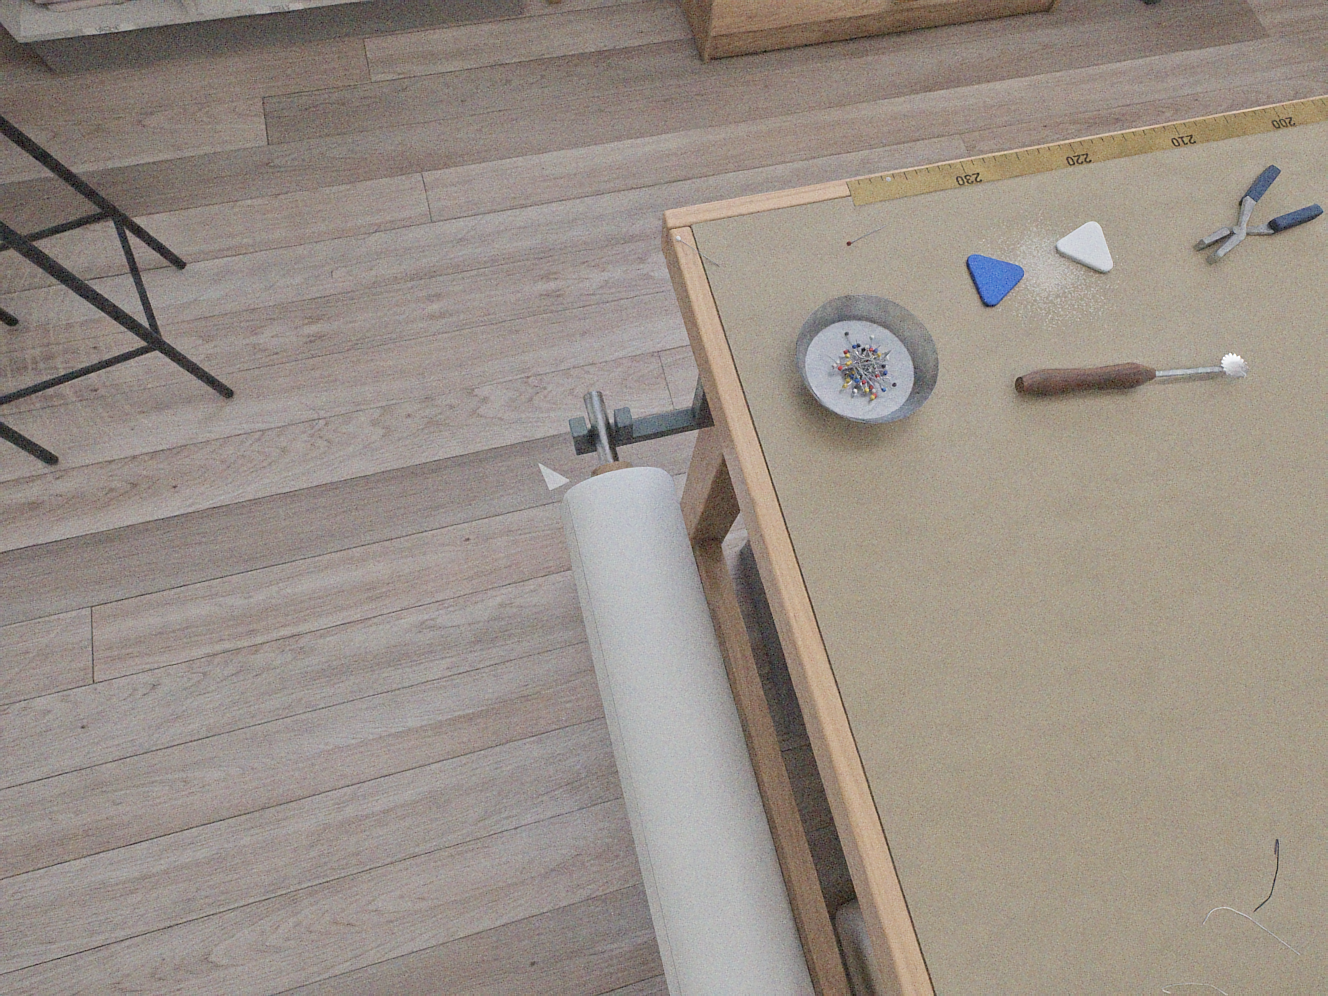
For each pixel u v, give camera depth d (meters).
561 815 1.230
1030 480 0.497
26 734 1.216
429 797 1.226
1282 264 0.568
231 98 1.642
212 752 1.226
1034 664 0.458
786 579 0.464
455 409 1.445
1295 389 0.533
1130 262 0.559
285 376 1.443
